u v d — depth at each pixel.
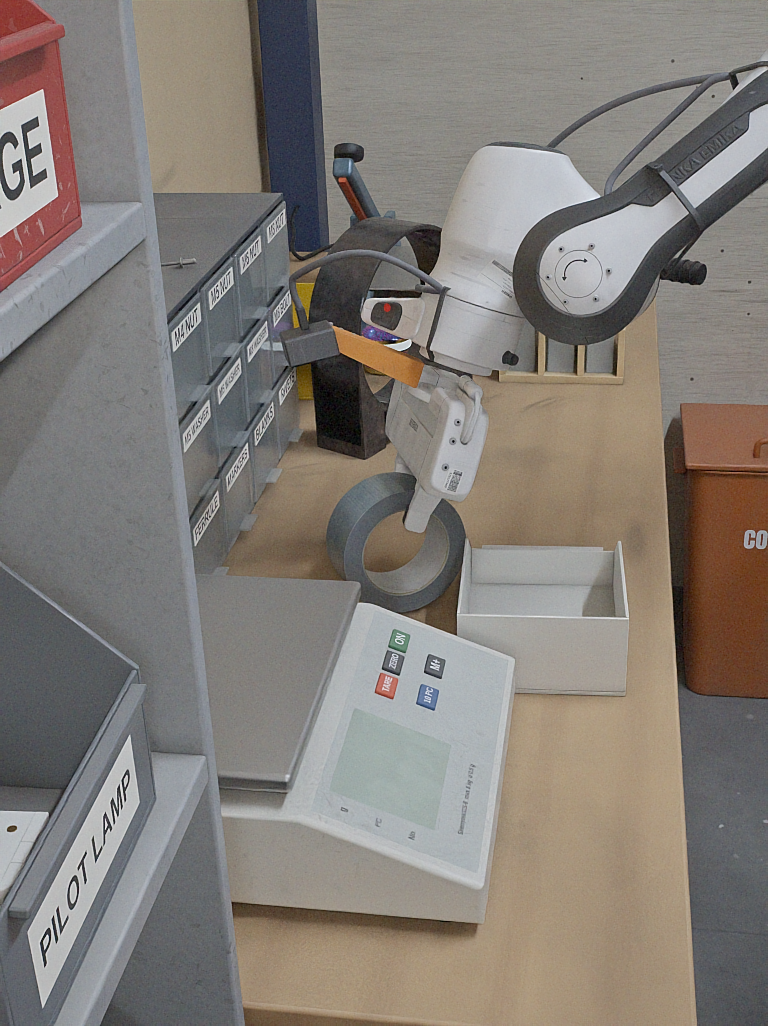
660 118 2.453
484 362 1.103
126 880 0.527
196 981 0.662
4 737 0.565
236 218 1.364
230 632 0.967
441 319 1.098
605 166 2.506
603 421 1.557
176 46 1.833
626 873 0.882
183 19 1.857
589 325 0.992
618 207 0.976
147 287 0.506
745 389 2.649
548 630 1.042
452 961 0.818
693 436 2.499
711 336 2.614
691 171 0.967
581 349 1.645
